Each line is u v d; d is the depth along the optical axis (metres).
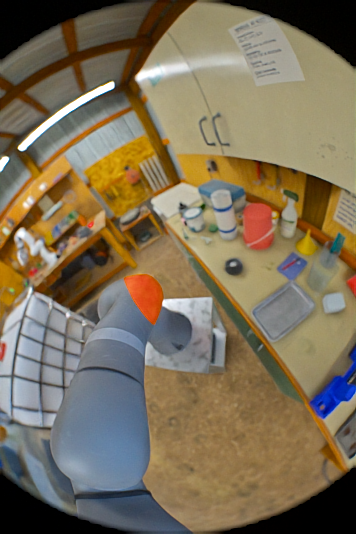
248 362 1.086
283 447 0.445
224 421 0.830
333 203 0.420
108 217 2.554
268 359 0.681
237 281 0.707
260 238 0.698
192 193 1.471
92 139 1.627
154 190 2.476
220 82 0.244
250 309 0.601
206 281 1.339
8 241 1.706
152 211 2.824
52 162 1.563
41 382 0.630
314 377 0.318
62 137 1.394
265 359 0.756
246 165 0.812
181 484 0.437
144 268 2.359
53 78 0.397
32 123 0.960
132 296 0.380
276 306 0.553
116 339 0.256
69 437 0.060
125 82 1.122
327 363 0.319
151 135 1.797
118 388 0.139
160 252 2.438
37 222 1.844
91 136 1.589
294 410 0.639
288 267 0.616
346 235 0.423
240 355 1.154
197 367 0.591
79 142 1.570
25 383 0.530
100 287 2.535
